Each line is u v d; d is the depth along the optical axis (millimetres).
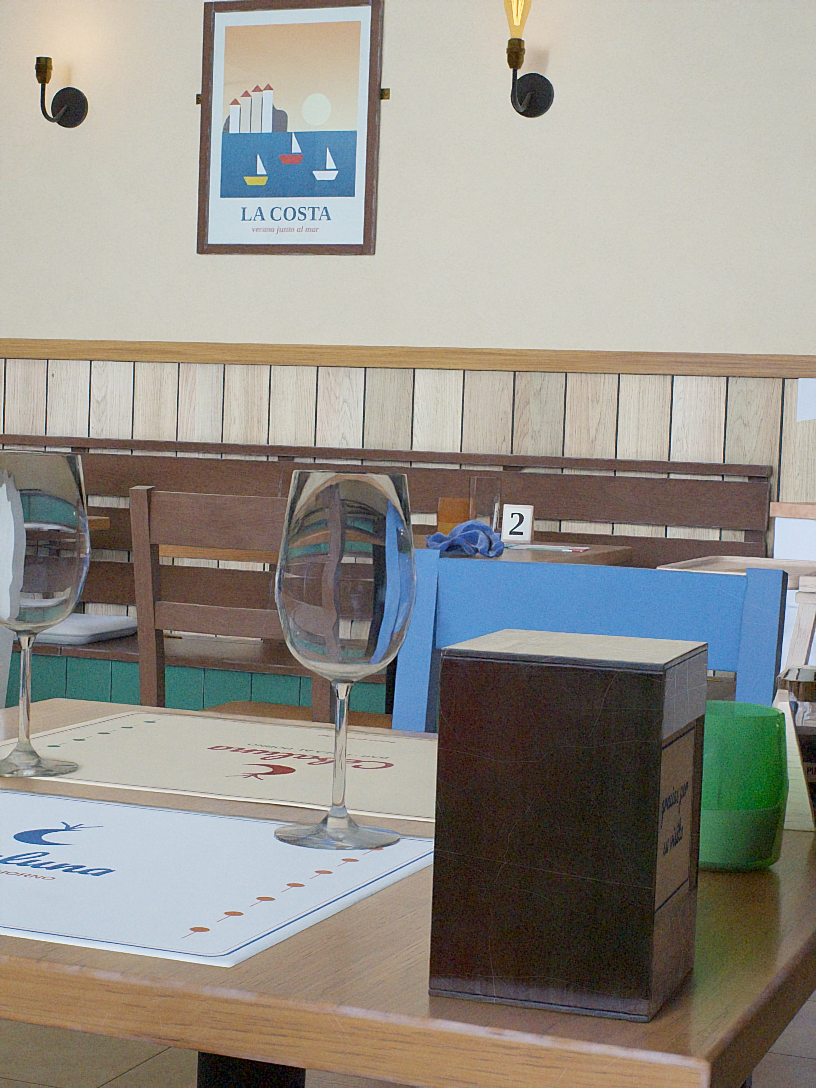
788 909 1004
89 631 4748
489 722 815
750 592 1803
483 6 4717
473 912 821
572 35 4642
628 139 4604
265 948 893
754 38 4492
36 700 4748
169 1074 3056
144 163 5053
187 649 4722
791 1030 3399
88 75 5101
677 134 4563
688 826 874
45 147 5154
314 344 4889
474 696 817
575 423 4676
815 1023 3445
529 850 812
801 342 4480
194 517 3298
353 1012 808
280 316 4935
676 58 4557
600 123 4626
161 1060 3121
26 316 5193
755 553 4474
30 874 1019
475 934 821
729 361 4522
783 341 4495
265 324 4950
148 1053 3153
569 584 1879
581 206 4650
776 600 1795
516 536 4165
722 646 1817
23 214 5185
